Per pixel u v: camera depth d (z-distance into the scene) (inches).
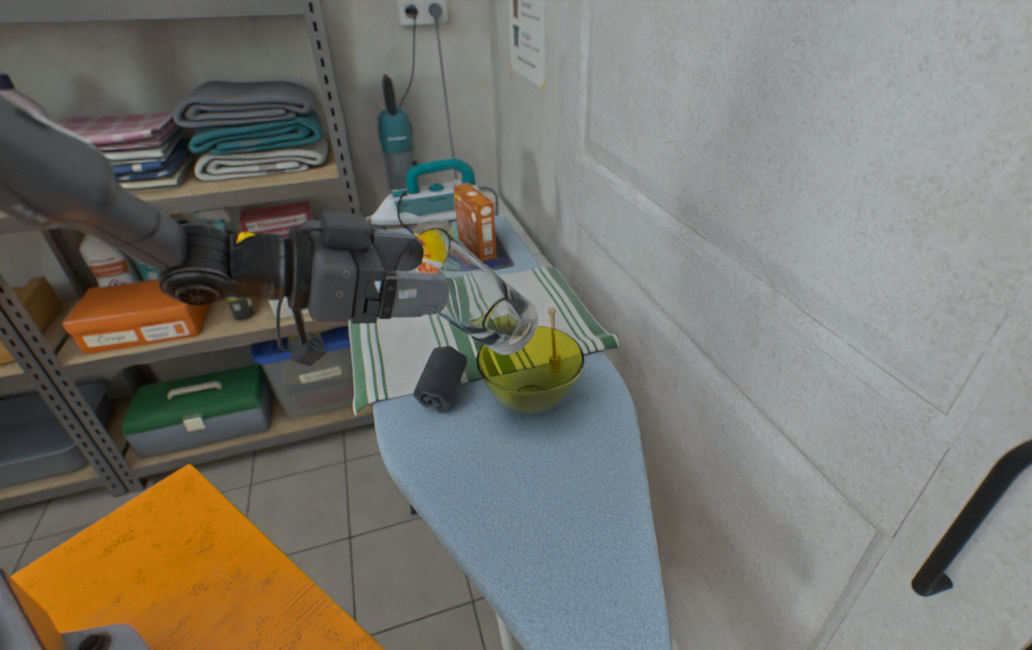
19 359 54.24
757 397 26.66
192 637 20.88
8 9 40.79
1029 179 14.25
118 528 24.95
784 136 21.95
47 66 55.29
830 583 24.54
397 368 33.38
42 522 63.74
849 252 19.99
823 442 22.90
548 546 23.30
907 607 20.34
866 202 18.91
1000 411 15.83
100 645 18.81
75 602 22.10
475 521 24.37
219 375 70.78
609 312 42.85
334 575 57.86
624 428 29.11
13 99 51.22
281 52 61.20
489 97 71.59
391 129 62.96
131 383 75.69
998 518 16.48
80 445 61.36
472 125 72.83
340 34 62.17
